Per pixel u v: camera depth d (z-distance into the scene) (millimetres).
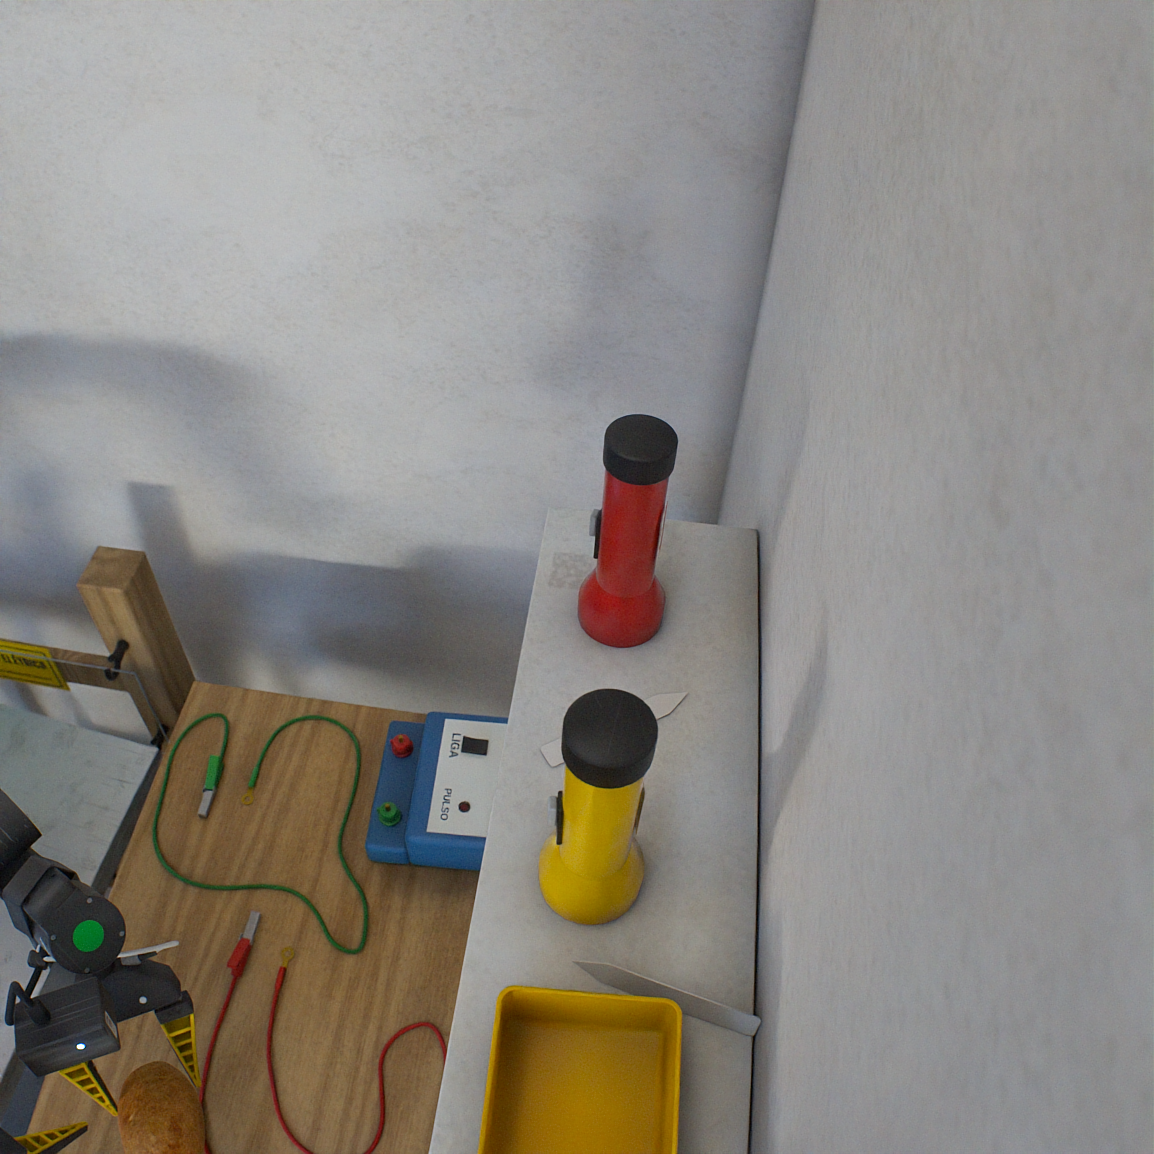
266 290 1066
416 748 1106
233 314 1095
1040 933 225
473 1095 527
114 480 1321
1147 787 187
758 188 917
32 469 1324
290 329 1103
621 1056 542
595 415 1146
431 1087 890
